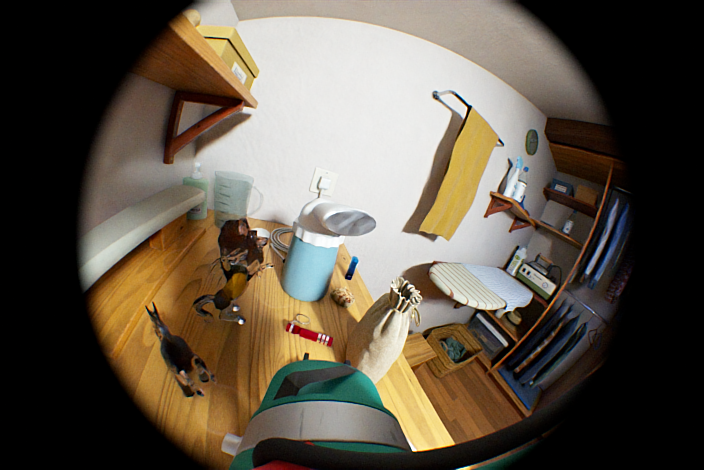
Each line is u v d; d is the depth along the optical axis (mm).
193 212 394
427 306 1163
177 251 260
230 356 171
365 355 191
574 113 520
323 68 427
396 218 752
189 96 235
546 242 1271
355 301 377
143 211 178
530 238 1436
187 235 315
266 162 509
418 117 587
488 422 666
